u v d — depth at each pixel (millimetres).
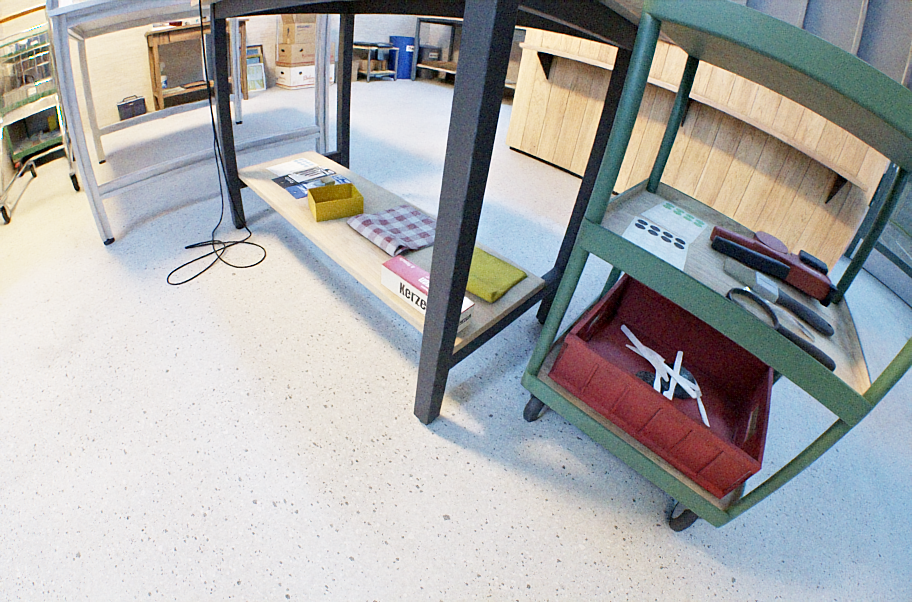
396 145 2088
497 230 1409
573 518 602
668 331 741
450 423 750
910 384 936
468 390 821
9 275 850
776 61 227
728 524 570
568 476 672
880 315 1454
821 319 379
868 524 479
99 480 494
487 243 1324
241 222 1119
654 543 555
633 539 565
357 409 748
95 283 908
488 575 514
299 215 916
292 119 2427
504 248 1312
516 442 728
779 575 453
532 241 1378
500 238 1364
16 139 1676
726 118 1313
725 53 324
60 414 564
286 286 1019
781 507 583
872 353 1104
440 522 584
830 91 206
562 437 745
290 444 661
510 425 759
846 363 331
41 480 438
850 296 1558
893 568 343
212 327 860
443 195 444
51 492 431
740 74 444
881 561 378
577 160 1980
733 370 648
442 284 512
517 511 611
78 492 457
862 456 661
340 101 1254
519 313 790
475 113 363
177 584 406
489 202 1600
